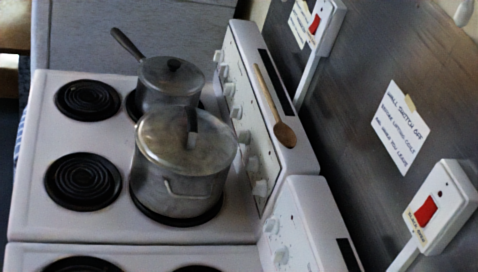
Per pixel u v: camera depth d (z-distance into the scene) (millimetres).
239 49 1270
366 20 894
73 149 1152
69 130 1197
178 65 1262
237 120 1251
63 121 1215
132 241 1008
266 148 1052
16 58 2502
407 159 760
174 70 1275
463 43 647
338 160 972
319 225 859
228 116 1331
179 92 1237
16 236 928
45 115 1213
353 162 918
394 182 791
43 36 1444
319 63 1071
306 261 842
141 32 1518
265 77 1180
